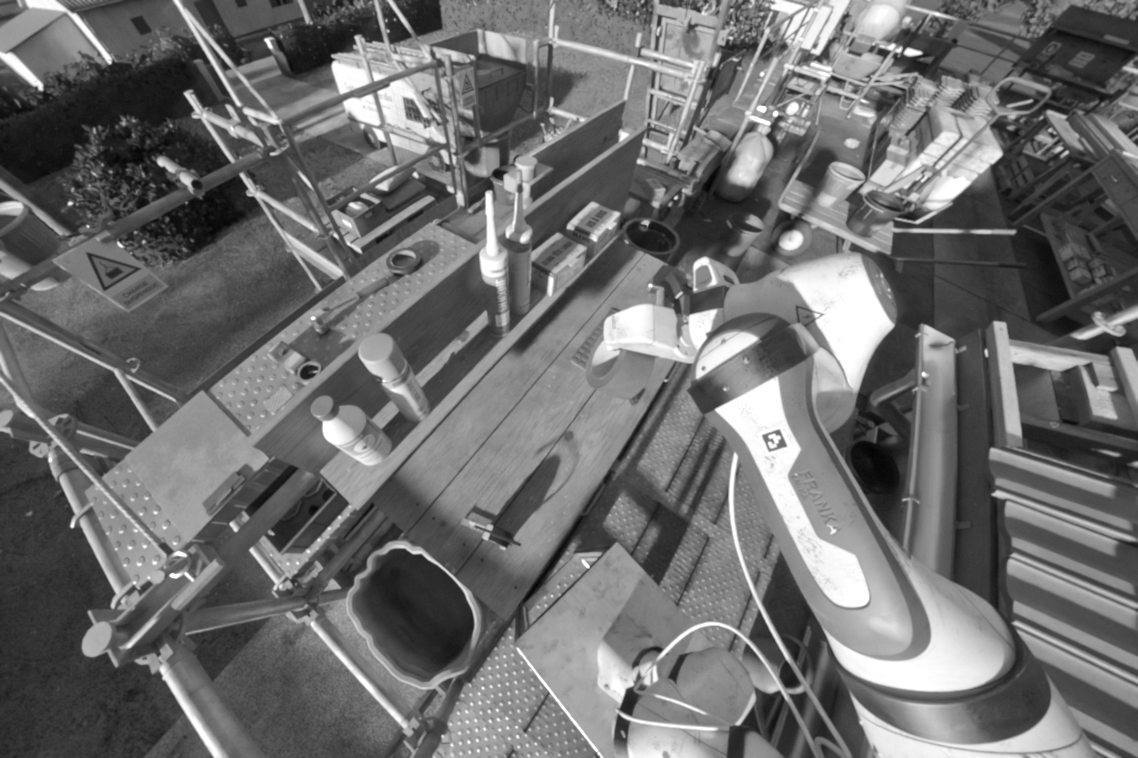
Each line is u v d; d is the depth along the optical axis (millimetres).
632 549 1525
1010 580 715
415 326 594
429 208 2603
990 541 822
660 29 2229
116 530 598
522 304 733
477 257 629
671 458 1744
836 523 187
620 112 997
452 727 1180
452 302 647
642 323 392
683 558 1505
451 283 610
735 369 236
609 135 1028
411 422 632
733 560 1499
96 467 720
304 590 960
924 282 2548
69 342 1119
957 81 3261
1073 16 3604
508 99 2457
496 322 686
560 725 1192
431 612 1374
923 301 2431
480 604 1081
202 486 648
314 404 426
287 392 467
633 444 1778
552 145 817
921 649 156
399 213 2486
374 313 888
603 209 864
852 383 258
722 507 1625
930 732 154
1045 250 2942
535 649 772
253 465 675
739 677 457
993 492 833
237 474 664
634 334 396
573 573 1471
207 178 1273
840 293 249
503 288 605
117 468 660
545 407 931
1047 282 2667
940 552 916
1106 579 649
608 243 899
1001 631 159
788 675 1189
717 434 1815
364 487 570
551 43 2372
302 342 838
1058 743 131
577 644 779
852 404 269
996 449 897
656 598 831
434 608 1383
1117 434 909
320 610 987
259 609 785
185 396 1670
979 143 2445
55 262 1021
